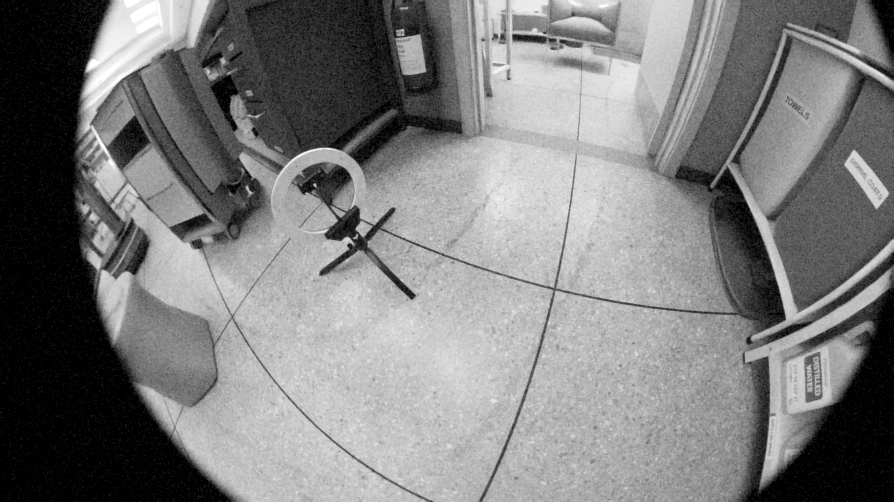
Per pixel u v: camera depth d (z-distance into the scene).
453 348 0.477
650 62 1.175
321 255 0.665
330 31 0.676
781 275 0.304
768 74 0.437
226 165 0.607
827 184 0.196
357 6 0.744
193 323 0.273
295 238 0.428
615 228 0.728
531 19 3.066
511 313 0.547
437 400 0.374
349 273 0.624
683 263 0.587
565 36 1.930
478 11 0.861
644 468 0.178
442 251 0.698
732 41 0.462
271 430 0.195
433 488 0.195
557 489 0.188
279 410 0.253
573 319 0.519
